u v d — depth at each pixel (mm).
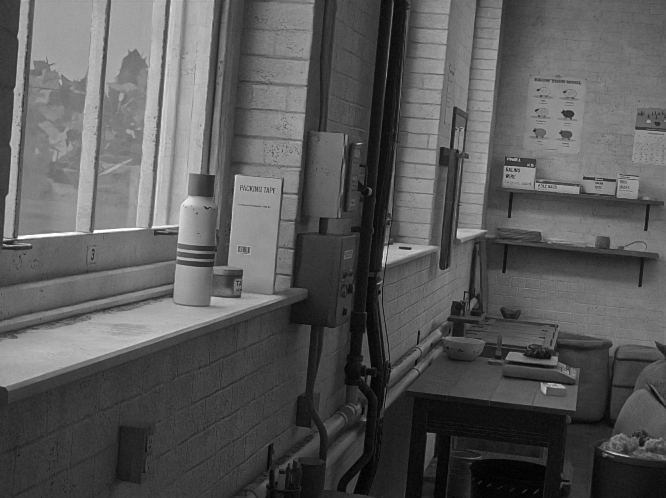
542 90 9574
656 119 9422
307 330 3832
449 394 5361
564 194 9364
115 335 2344
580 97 9522
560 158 9574
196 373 2766
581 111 9525
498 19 9260
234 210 3304
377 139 4347
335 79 3869
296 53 3528
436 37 6398
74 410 2114
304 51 3524
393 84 4587
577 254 9583
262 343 3310
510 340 7758
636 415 5986
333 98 3868
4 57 1746
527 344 7635
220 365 2944
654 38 9399
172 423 2636
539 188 9427
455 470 6720
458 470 6714
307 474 3297
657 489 5189
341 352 4410
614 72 9467
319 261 3563
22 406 1914
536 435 5318
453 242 7407
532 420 5318
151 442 2358
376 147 4348
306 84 3525
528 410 5273
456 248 7798
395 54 4586
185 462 2752
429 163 6441
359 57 4203
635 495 5199
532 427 5319
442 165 6695
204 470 2901
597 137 9513
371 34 4370
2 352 2045
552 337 8067
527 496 5497
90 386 2173
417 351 5949
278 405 3557
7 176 1790
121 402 2328
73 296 2573
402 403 6084
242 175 3298
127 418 2368
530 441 5318
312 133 3570
